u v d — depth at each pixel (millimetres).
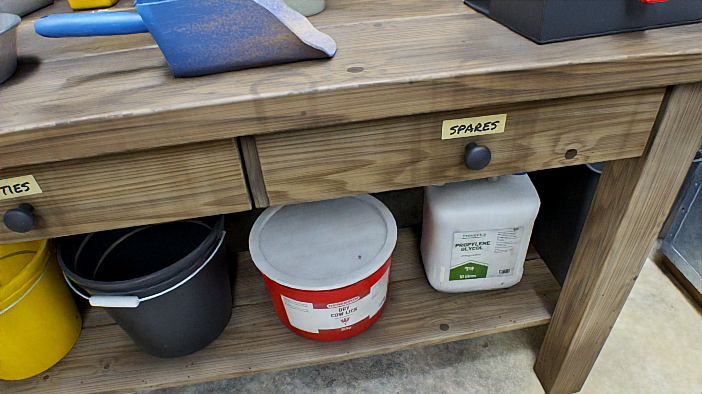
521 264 1024
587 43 514
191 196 554
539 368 1074
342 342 979
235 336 1005
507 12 558
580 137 593
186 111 443
